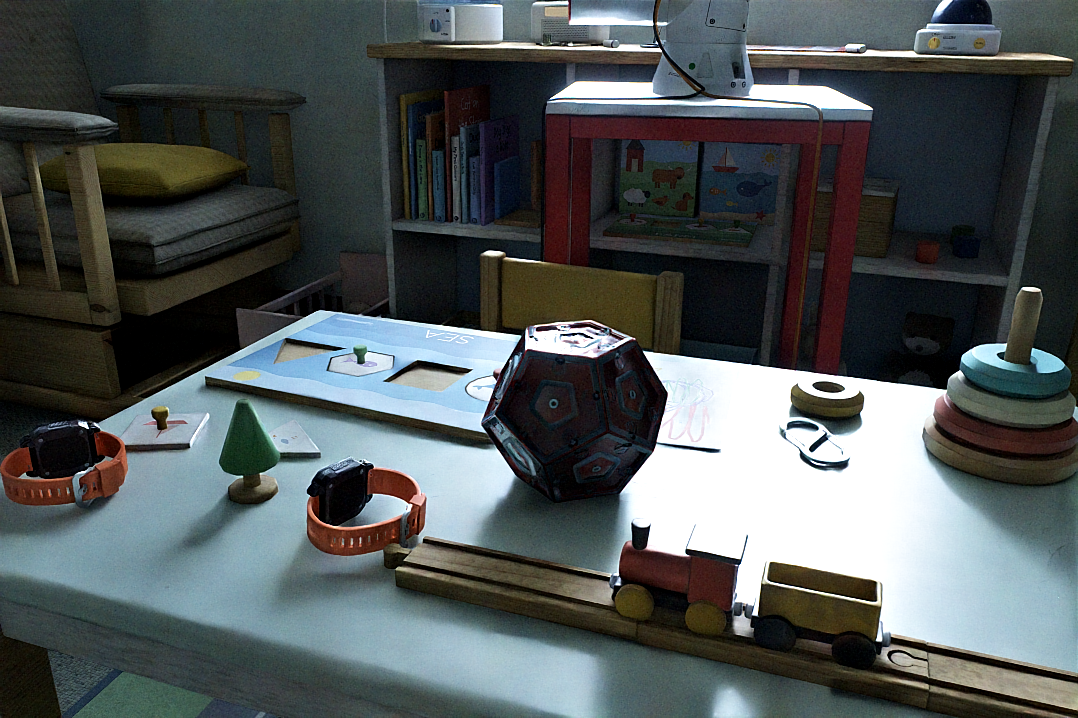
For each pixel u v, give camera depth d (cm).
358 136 230.6
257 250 215.3
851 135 116.0
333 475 57.2
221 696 55.2
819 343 126.1
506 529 59.0
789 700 44.5
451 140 188.4
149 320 247.1
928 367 177.6
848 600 44.3
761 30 190.5
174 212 191.1
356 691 46.7
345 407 75.6
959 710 43.2
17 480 59.3
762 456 69.1
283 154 225.4
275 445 68.9
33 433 63.0
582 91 136.1
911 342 175.5
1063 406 64.9
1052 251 185.8
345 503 58.8
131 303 185.2
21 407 199.6
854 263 165.8
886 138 186.3
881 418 75.9
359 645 48.0
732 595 46.6
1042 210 183.9
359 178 234.5
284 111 235.4
